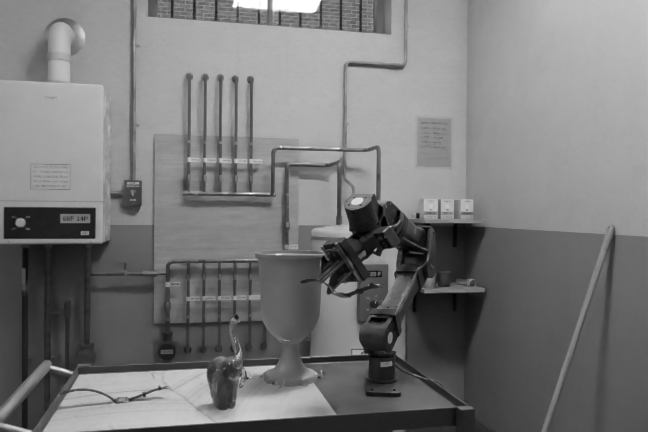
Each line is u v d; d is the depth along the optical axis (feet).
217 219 10.242
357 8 37.939
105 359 9.929
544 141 8.791
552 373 8.563
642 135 6.899
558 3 8.480
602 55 7.573
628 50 7.127
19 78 9.614
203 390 4.369
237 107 10.138
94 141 8.931
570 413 8.157
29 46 9.641
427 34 11.069
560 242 8.399
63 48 9.223
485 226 10.511
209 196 10.210
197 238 10.174
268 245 10.430
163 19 10.075
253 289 10.382
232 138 10.283
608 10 7.470
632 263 7.041
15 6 9.592
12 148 8.695
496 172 10.149
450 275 10.517
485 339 10.485
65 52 9.249
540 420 8.845
